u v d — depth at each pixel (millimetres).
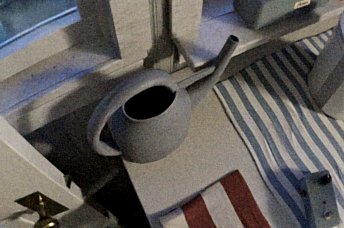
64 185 468
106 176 972
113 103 387
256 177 533
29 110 481
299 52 668
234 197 512
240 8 532
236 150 557
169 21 490
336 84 515
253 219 492
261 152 554
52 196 466
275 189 519
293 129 576
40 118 517
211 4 566
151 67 587
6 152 293
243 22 545
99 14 472
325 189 479
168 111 450
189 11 479
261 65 647
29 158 341
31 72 493
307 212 482
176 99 459
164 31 514
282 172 535
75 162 770
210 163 546
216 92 614
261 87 621
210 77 509
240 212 500
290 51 668
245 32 533
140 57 523
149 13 458
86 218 692
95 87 529
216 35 528
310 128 576
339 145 558
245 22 545
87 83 511
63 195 485
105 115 393
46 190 433
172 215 491
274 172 535
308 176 491
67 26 471
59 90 483
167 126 461
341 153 550
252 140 565
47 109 507
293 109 597
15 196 400
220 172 538
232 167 542
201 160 549
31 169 353
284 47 675
